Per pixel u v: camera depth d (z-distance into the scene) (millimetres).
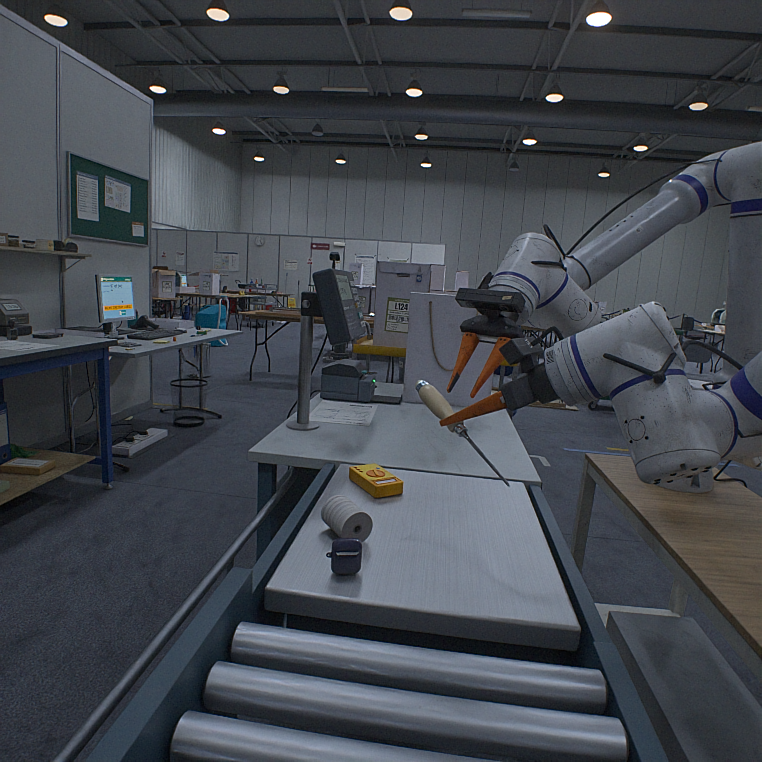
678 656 1310
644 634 1396
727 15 12868
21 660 1452
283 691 547
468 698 599
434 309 1923
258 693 547
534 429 4506
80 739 557
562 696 580
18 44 2646
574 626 688
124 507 2488
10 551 2014
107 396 2600
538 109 17358
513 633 696
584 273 1143
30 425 3027
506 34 15133
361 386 1915
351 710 535
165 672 509
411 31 15403
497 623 696
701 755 1006
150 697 476
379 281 2438
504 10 10730
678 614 1662
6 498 2086
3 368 1941
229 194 28065
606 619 1620
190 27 15478
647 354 656
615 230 1168
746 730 1071
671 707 1134
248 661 622
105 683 1402
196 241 15946
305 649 618
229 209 28221
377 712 533
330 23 14905
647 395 640
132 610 1730
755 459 1138
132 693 1378
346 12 13133
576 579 824
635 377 654
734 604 834
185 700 524
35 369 2106
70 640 1556
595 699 576
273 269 15800
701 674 1245
